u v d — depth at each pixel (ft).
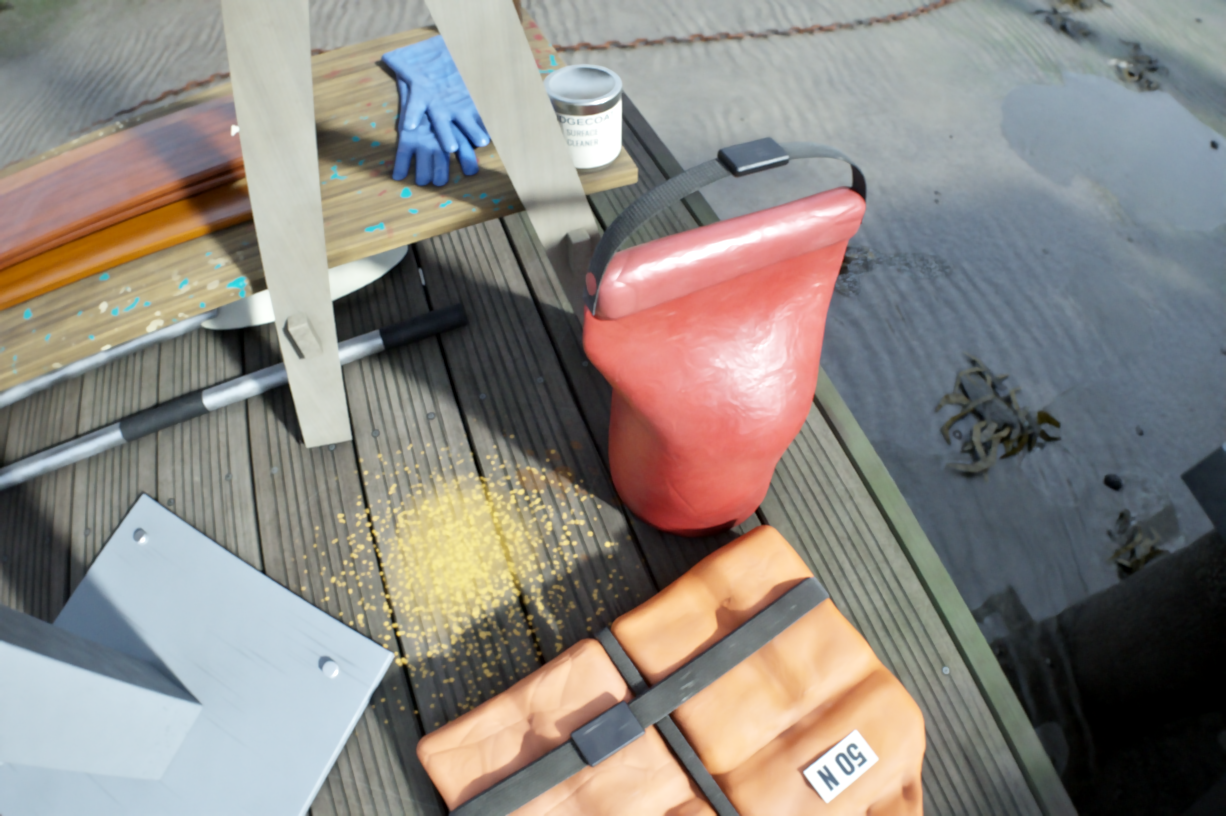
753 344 1.820
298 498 2.566
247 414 2.830
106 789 1.868
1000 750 2.038
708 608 2.115
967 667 2.223
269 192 1.636
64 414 2.767
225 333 3.025
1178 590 3.939
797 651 2.004
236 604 2.274
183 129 2.295
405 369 2.903
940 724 2.103
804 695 1.940
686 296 1.625
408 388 2.850
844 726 1.861
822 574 2.417
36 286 1.977
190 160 2.173
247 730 2.030
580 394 2.838
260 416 2.773
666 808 1.795
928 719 2.115
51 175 2.193
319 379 2.321
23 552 2.376
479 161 2.314
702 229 1.536
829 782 1.769
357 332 3.017
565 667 1.986
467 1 1.427
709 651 1.989
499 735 1.876
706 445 1.898
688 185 1.353
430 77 2.552
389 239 2.129
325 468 2.641
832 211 1.608
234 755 1.980
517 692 1.971
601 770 1.809
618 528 2.520
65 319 1.945
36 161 2.498
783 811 1.746
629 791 1.772
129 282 2.029
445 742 1.864
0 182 2.356
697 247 1.511
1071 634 5.190
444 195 2.213
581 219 2.189
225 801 1.893
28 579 2.312
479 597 2.365
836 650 2.005
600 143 2.175
